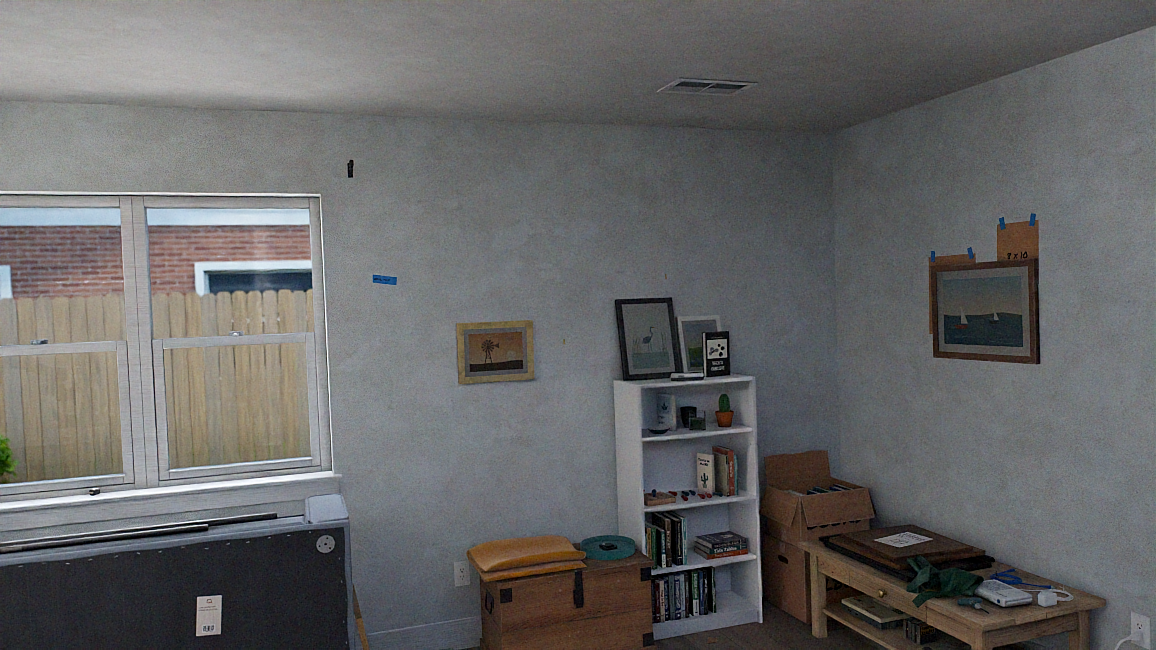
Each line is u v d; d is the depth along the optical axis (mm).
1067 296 3187
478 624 3895
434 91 3341
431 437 3820
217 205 3590
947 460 3811
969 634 2985
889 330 4140
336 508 3083
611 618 3593
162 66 2879
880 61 3140
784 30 2732
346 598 2925
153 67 2886
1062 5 2587
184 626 2755
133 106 3392
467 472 3878
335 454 3681
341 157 3665
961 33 2833
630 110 3797
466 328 3838
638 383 3891
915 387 3985
